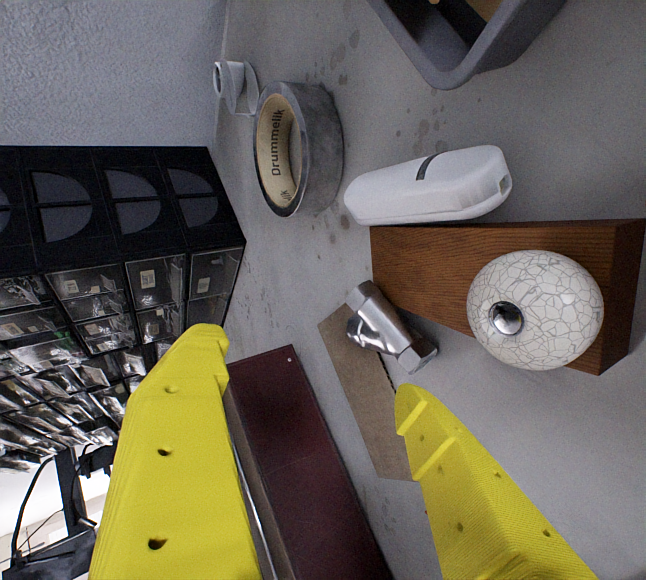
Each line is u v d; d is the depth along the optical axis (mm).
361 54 214
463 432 69
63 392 670
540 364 109
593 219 133
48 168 411
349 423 339
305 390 387
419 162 164
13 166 396
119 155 456
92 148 444
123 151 461
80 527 1204
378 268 240
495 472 62
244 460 377
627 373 135
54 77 368
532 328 103
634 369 132
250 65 336
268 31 299
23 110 382
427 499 68
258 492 352
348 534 336
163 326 635
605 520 154
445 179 146
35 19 322
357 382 301
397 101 199
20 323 442
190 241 436
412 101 190
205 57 413
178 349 57
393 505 304
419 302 201
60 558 1119
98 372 707
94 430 1076
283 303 410
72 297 416
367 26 205
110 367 660
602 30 118
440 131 180
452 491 62
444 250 172
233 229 468
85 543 1175
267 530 358
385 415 276
